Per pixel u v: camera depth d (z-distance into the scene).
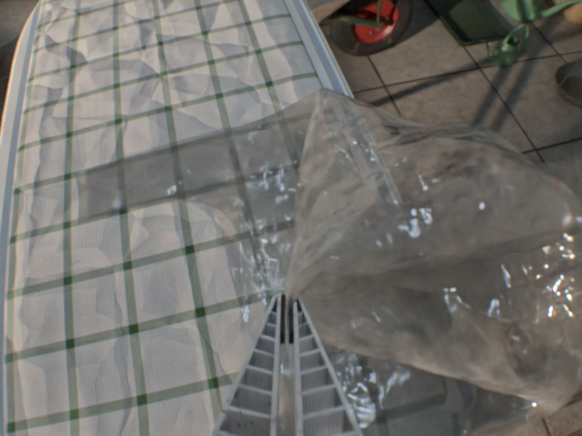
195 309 0.268
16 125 0.357
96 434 0.230
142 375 0.249
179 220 0.300
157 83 0.368
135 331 0.262
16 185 0.323
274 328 0.148
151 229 0.297
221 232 0.293
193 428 0.228
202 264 0.283
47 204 0.312
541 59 1.573
